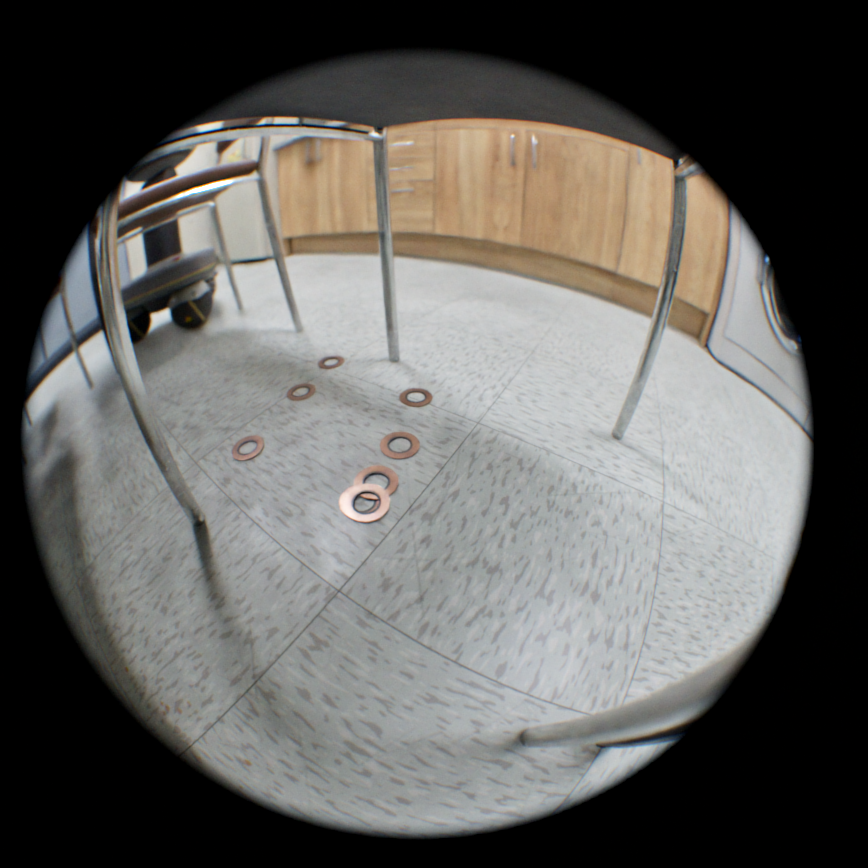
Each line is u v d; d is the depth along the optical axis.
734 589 0.226
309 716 0.185
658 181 0.600
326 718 0.186
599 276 1.074
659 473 0.392
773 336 0.521
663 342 0.829
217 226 0.698
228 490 0.368
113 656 0.161
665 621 0.229
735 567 0.250
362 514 0.348
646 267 0.878
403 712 0.196
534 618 0.259
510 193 1.002
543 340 0.716
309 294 1.011
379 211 0.391
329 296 0.973
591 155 0.698
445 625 0.259
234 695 0.185
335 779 0.138
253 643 0.231
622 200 0.762
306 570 0.296
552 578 0.289
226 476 0.386
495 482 0.387
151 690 0.154
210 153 1.438
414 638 0.249
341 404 0.506
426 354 0.635
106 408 0.529
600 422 0.481
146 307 0.774
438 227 1.272
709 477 0.380
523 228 1.080
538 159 0.832
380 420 0.475
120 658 0.165
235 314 0.917
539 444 0.439
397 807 0.117
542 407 0.506
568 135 0.681
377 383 0.552
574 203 0.889
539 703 0.194
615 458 0.417
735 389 0.647
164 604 0.239
